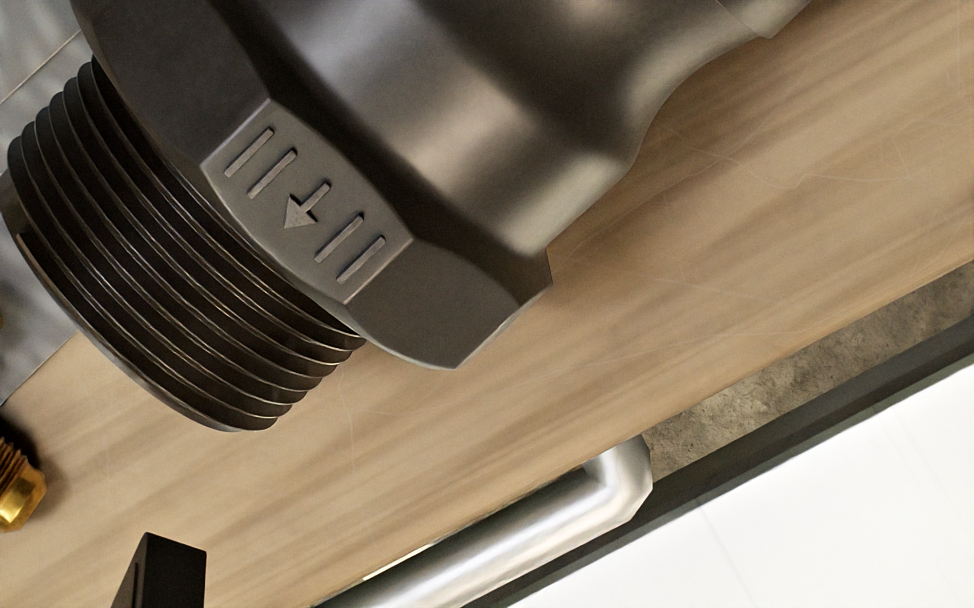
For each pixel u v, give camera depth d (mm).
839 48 311
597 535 436
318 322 283
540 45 267
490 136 268
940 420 444
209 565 341
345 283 268
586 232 322
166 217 276
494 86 265
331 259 267
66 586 346
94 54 272
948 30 308
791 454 452
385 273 268
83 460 342
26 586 347
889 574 451
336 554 337
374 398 332
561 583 464
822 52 312
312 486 336
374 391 332
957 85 309
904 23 309
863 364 1214
